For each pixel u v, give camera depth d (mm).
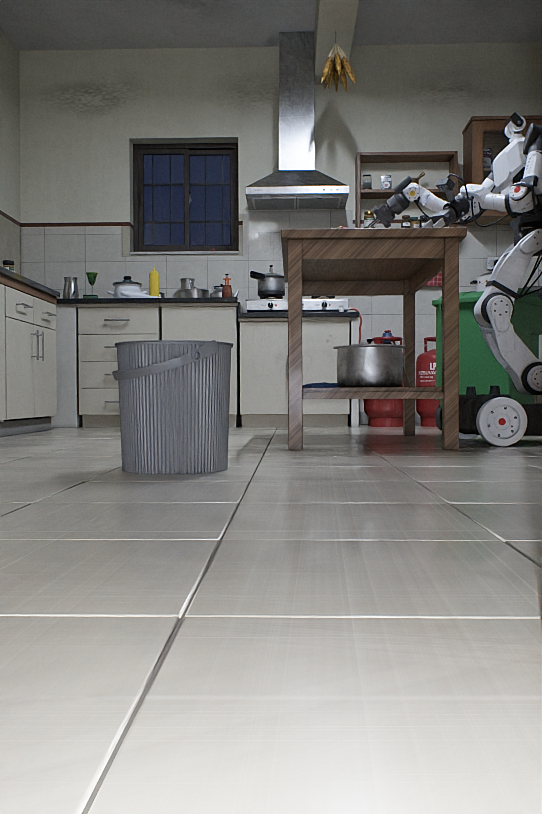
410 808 403
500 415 3291
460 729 499
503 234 5837
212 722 511
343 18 4837
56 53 5919
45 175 5939
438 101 5841
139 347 2142
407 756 462
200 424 2157
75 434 4449
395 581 897
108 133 5918
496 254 5842
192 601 812
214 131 5895
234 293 5905
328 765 451
